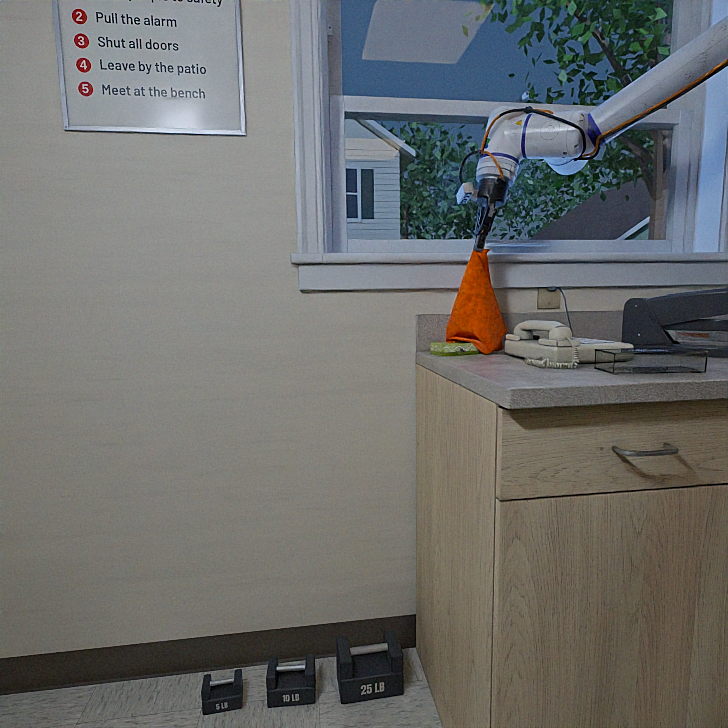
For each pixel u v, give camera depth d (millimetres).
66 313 1184
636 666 850
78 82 1120
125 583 1290
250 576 1336
